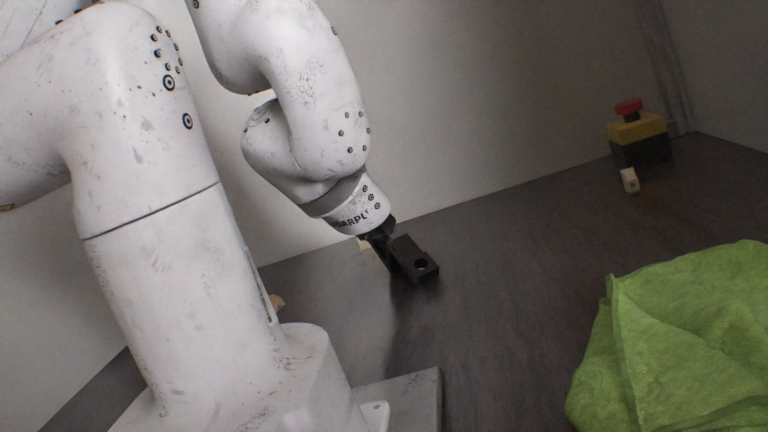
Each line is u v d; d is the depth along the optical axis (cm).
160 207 25.1
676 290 36.4
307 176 50.1
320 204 54.2
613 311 33.1
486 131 83.9
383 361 45.3
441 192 86.7
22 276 58.7
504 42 80.5
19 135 24.3
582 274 47.3
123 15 24.7
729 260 36.2
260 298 28.9
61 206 69.5
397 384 39.0
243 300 27.7
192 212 26.1
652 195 59.1
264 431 23.1
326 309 61.9
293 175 50.7
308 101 45.4
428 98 83.6
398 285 61.4
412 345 46.3
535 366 36.5
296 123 46.3
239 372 26.9
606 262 47.7
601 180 71.7
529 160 84.3
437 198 87.0
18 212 60.9
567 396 29.5
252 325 27.8
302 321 60.8
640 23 77.6
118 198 24.4
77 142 24.0
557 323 40.9
